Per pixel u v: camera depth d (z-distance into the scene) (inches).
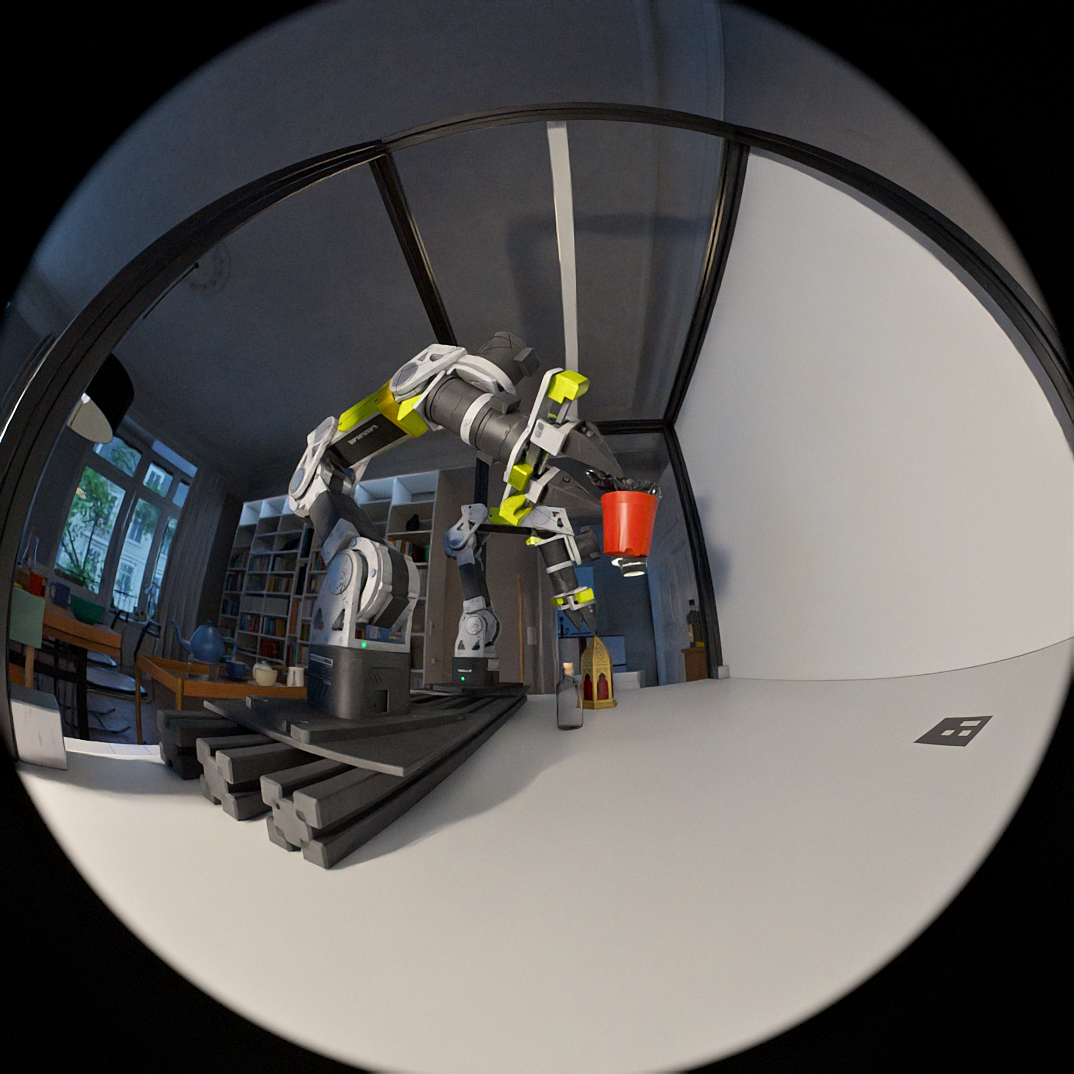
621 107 9.45
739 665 27.82
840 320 11.07
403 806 5.97
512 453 11.43
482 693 21.02
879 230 5.08
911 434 8.26
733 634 29.69
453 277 78.62
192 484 121.50
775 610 22.26
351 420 14.21
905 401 8.19
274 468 161.76
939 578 6.93
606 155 44.23
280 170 5.50
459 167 47.43
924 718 3.93
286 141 26.65
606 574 190.09
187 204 26.51
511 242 69.25
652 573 113.78
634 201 55.63
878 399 10.06
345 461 16.27
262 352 89.53
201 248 4.21
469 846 4.80
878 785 2.88
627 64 18.61
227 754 3.94
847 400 12.54
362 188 47.67
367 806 5.03
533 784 8.62
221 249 46.72
